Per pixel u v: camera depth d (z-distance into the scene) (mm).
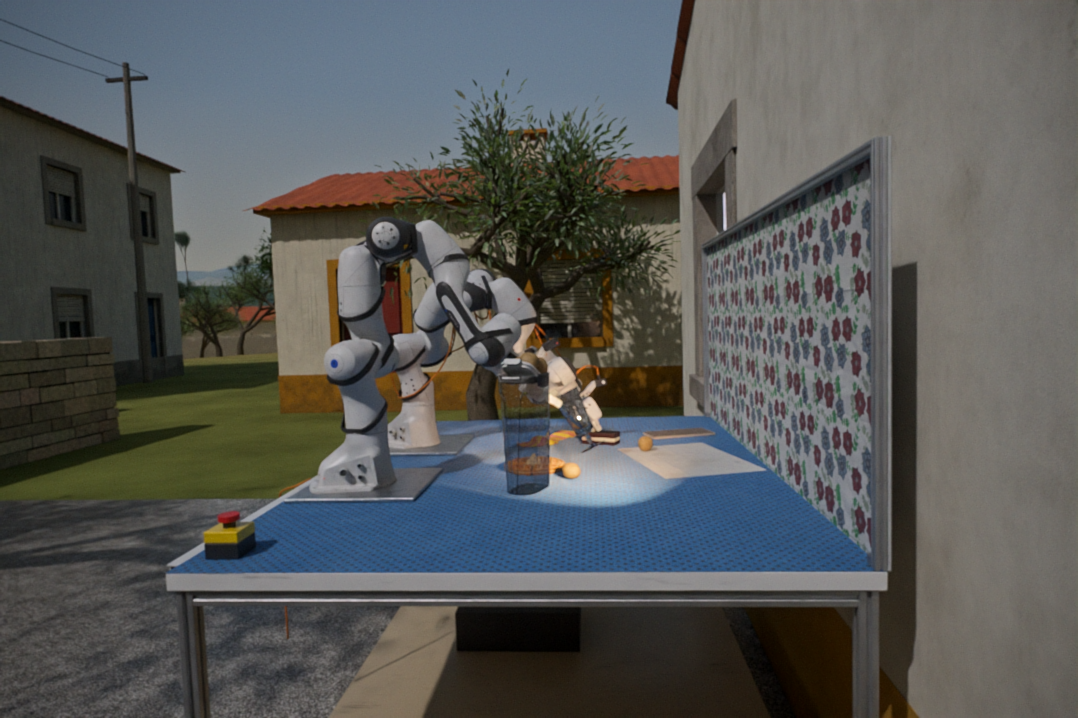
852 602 1142
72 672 2581
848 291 1261
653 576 1155
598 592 1175
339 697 2349
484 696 1907
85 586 3442
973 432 1057
